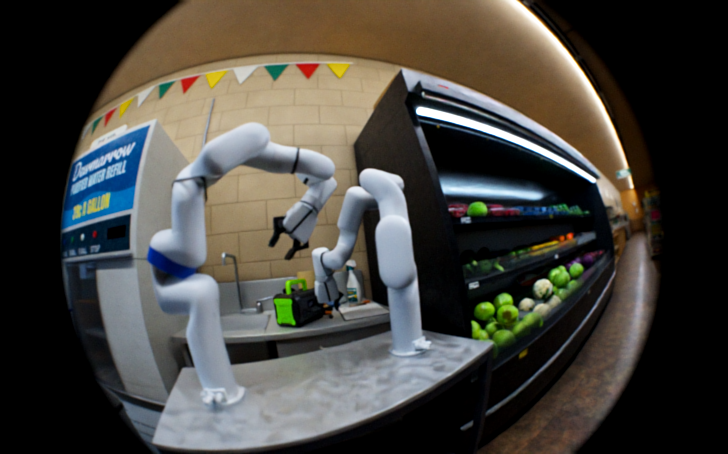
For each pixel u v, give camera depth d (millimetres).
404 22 1350
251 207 1417
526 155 1534
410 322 648
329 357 689
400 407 393
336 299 1034
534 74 1743
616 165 4047
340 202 1610
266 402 400
